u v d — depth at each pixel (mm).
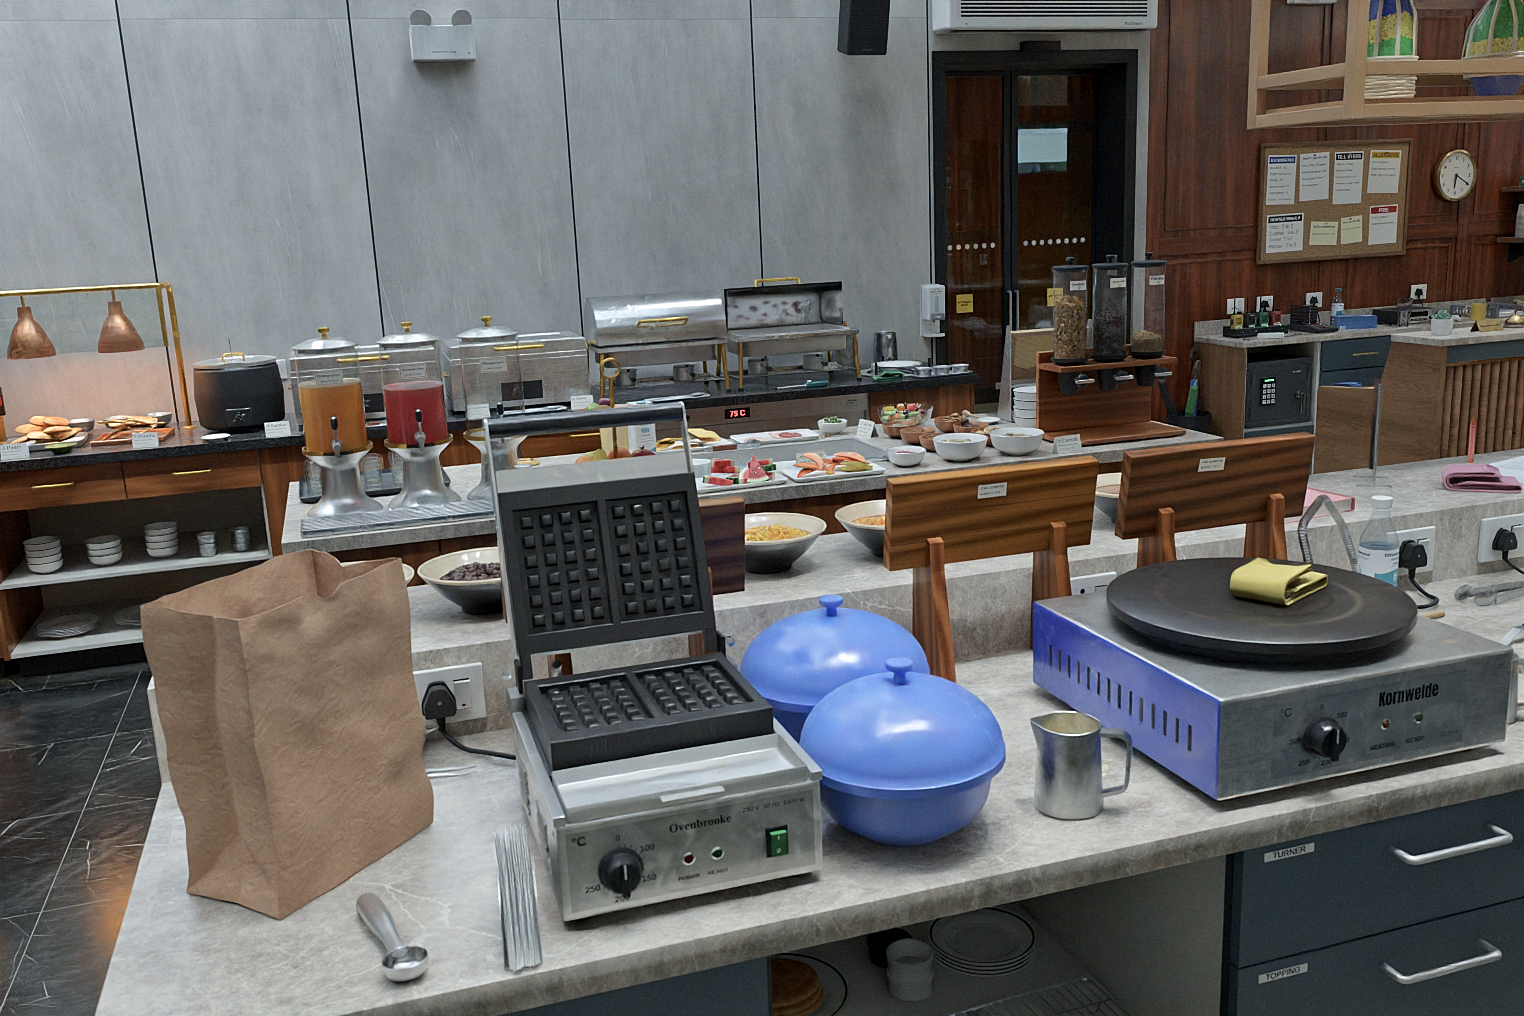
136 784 4228
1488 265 8005
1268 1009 1690
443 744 1944
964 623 2202
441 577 2123
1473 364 5402
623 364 5912
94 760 4438
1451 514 2482
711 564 1960
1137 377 4508
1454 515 2485
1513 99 2441
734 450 4573
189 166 5697
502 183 6114
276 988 1339
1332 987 1717
